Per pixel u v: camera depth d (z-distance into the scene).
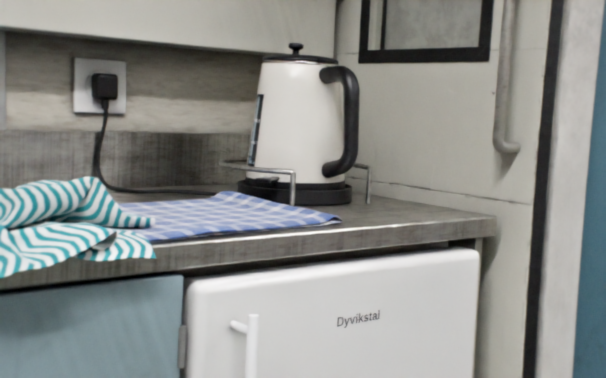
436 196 1.339
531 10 1.190
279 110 1.236
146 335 0.877
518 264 1.220
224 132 1.470
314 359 1.009
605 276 1.389
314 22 1.450
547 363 1.261
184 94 1.412
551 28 1.175
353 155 1.198
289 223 1.011
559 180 1.230
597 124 1.325
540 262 1.224
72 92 1.291
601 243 1.371
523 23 1.201
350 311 1.038
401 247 1.175
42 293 0.802
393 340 1.093
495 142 1.183
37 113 1.262
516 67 1.212
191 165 1.420
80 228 0.822
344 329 1.035
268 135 1.244
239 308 0.930
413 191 1.378
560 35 1.190
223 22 1.335
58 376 0.823
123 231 0.889
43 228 0.812
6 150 1.226
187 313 0.914
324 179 1.245
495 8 1.238
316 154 1.237
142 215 1.023
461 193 1.298
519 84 1.209
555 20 1.178
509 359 1.240
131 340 0.867
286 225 1.001
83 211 0.899
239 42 1.358
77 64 1.281
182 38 1.293
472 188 1.281
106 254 0.822
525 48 1.199
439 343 1.151
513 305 1.230
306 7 1.436
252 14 1.368
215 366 0.919
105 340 0.849
